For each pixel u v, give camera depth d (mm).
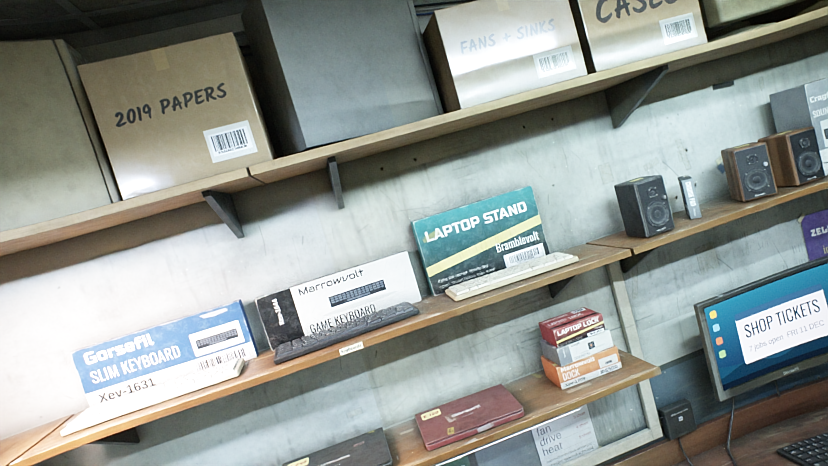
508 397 1516
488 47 1289
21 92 1155
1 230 1145
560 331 1513
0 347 1401
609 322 1748
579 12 1335
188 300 1487
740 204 1602
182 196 1181
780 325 1665
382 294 1541
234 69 1174
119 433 1369
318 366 1565
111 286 1446
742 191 1600
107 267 1443
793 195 1553
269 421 1542
